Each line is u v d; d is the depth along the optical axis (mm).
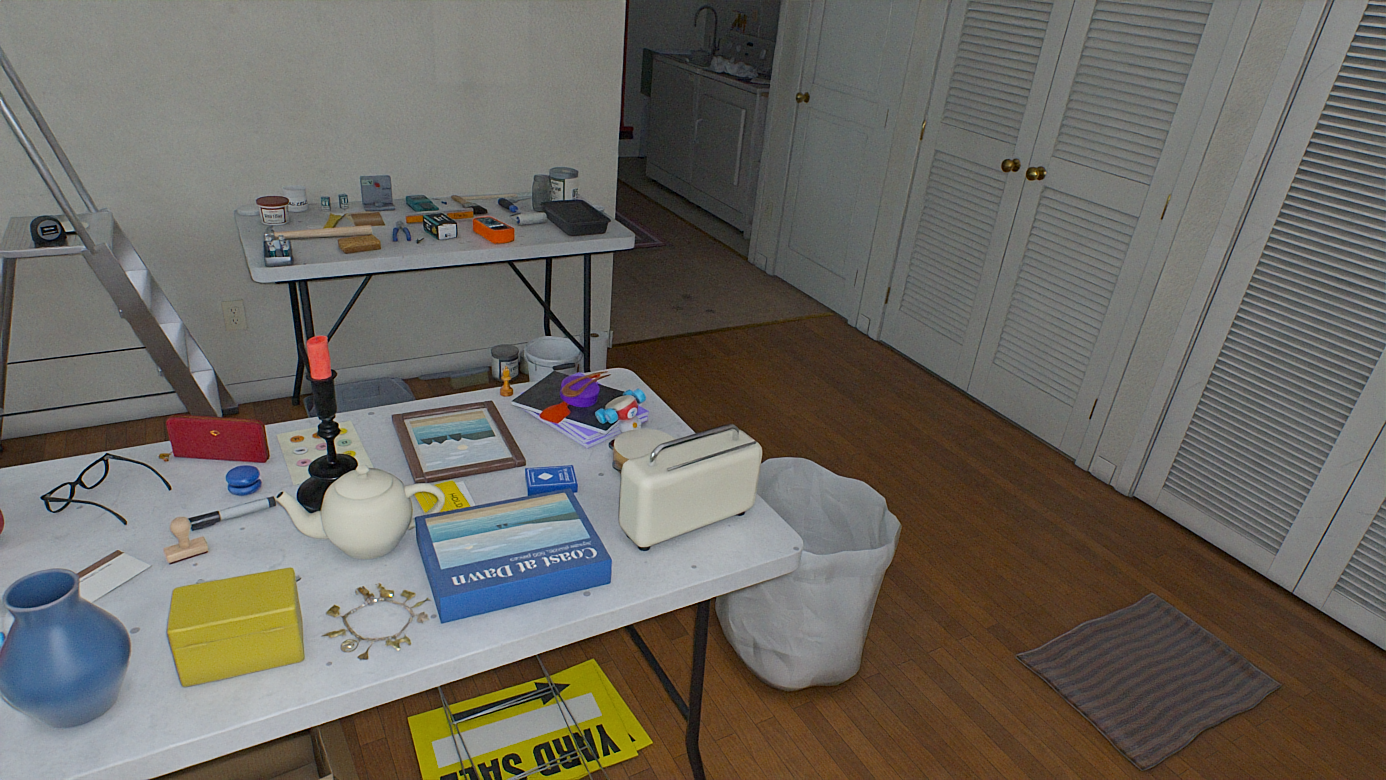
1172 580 2732
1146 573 2752
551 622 1295
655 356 3835
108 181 2657
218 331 3018
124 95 2579
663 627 2341
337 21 2767
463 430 1734
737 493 1521
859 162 4137
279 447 1639
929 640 2390
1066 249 3237
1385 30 2286
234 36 2648
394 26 2855
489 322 3524
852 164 4183
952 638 2406
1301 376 2589
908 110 3797
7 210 2565
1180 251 2843
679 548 1479
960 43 3510
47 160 2558
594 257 3629
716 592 1439
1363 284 2411
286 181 2907
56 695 1002
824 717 2117
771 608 2062
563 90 3237
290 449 1635
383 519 1339
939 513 2946
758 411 3471
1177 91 2774
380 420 1758
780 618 2060
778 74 4555
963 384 3781
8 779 993
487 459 1649
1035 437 3489
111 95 2564
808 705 2146
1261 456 2740
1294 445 2637
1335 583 2598
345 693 1147
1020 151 3325
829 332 4256
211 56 2642
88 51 2490
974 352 3695
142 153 2668
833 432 3375
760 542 1514
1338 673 2423
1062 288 3283
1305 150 2481
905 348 4064
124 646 1068
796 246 4693
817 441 3302
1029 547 2819
